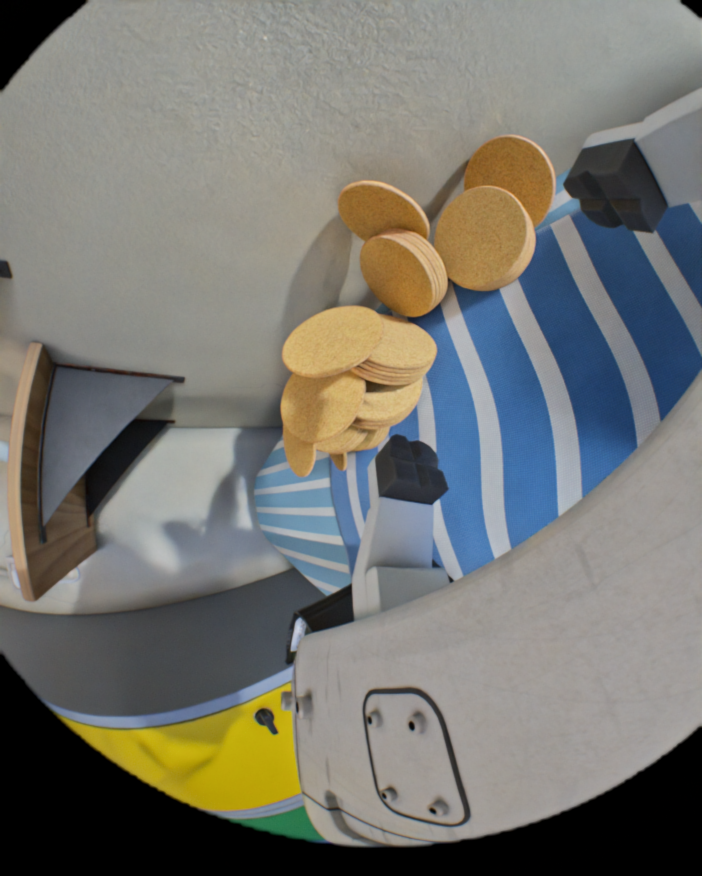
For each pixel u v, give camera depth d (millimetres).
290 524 341
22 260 81
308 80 86
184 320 231
